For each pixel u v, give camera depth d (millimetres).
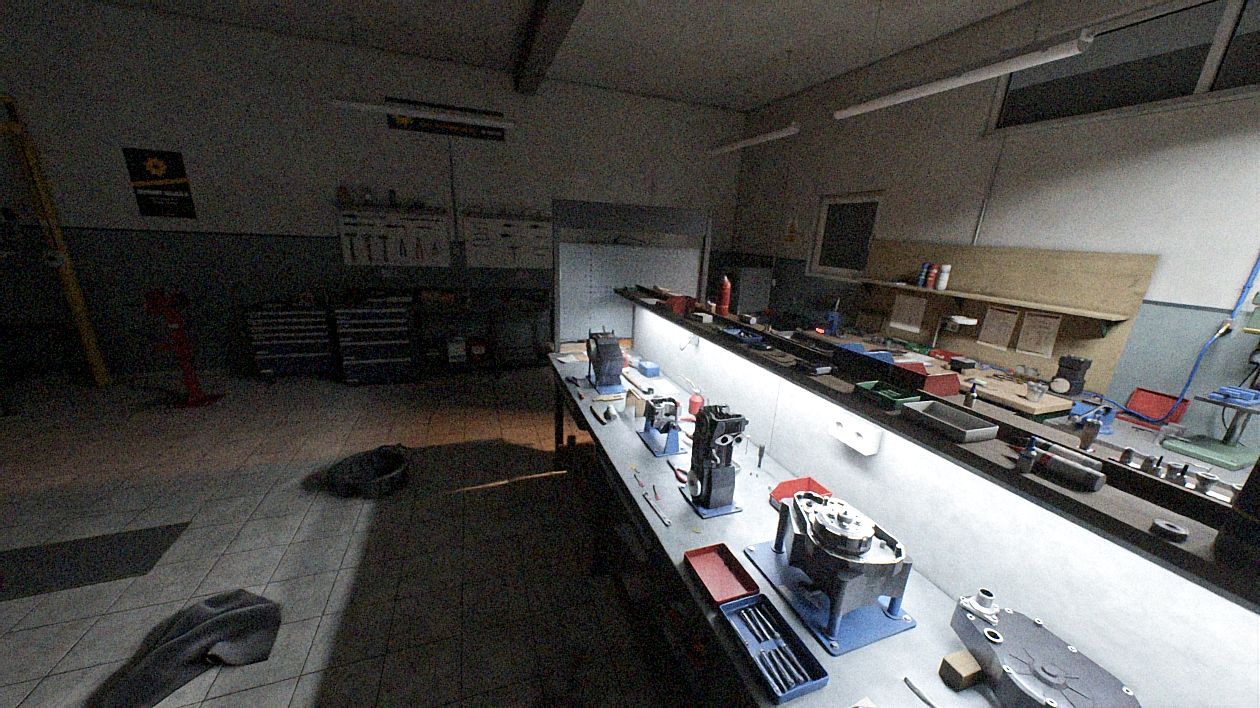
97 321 4345
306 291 4878
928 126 3718
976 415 1049
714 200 6266
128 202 4171
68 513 2582
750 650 954
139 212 4218
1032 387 2636
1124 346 2666
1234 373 2298
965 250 3469
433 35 4089
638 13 3467
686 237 6280
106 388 4321
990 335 3339
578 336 3207
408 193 4940
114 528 2483
